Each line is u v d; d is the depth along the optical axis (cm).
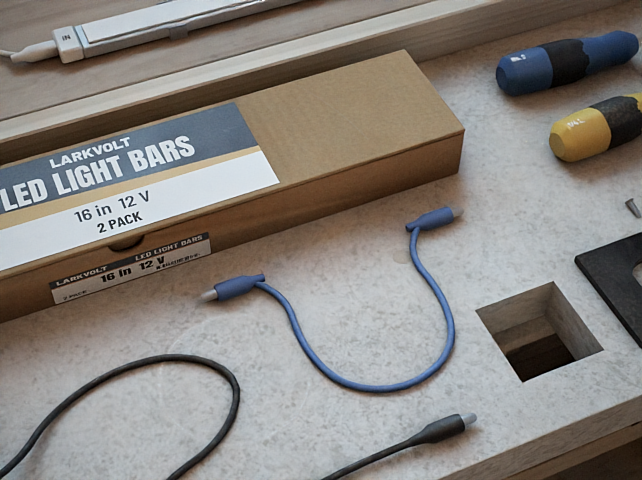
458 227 63.8
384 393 56.0
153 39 69.0
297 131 63.5
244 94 68.9
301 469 53.1
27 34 69.9
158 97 66.0
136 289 60.6
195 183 60.6
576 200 65.2
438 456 53.6
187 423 54.8
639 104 67.1
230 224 61.0
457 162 65.8
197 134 63.3
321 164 61.7
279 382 56.5
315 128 63.7
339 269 61.6
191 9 69.6
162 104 66.5
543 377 56.7
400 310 59.7
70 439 54.2
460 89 72.0
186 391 56.1
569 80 71.2
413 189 65.8
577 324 60.0
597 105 67.1
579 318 59.5
